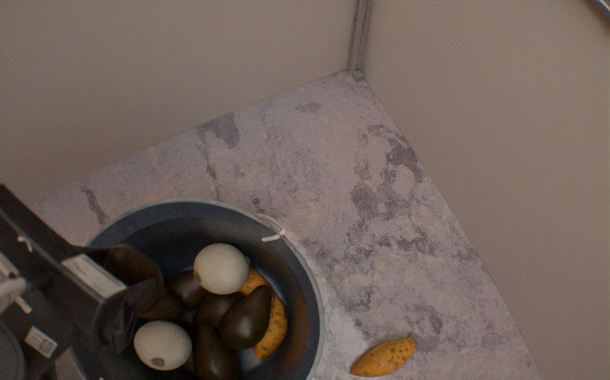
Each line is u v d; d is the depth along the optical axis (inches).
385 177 29.76
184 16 19.61
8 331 6.74
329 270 27.81
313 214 28.98
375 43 26.85
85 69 19.58
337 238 28.46
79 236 28.53
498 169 20.64
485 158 21.38
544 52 13.32
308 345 18.66
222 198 29.37
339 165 30.05
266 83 29.63
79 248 12.80
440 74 21.40
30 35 15.10
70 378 24.74
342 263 27.94
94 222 28.86
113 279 8.52
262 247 22.09
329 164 30.08
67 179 28.94
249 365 25.65
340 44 28.67
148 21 18.71
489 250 25.95
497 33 15.28
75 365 25.13
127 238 20.66
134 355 21.69
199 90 26.73
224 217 20.42
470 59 18.12
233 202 29.28
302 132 30.86
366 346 26.22
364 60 30.18
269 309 23.89
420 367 25.70
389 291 27.33
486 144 20.62
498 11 14.41
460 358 25.80
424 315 26.79
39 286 7.60
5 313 9.05
